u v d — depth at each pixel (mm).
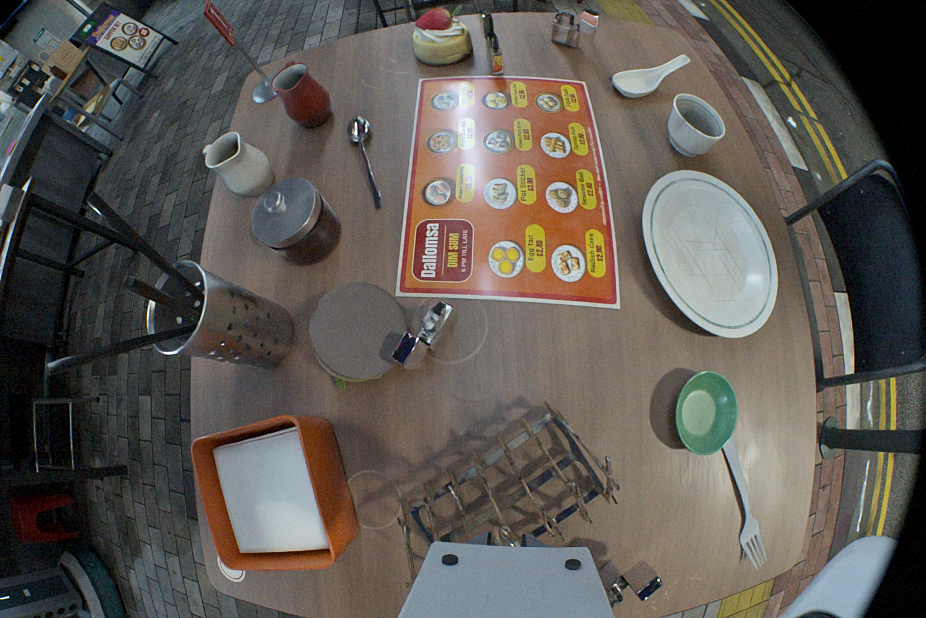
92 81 2617
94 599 1132
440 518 311
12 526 1096
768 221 254
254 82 447
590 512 281
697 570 242
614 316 296
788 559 203
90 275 1633
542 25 346
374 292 297
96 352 191
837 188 267
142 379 1384
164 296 174
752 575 218
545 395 303
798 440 224
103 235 1265
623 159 306
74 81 2877
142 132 1729
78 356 178
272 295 377
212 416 379
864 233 232
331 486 294
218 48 1687
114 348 205
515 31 354
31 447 1005
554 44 339
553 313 309
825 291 741
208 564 363
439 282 335
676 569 249
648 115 302
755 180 261
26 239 1264
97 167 1862
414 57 381
